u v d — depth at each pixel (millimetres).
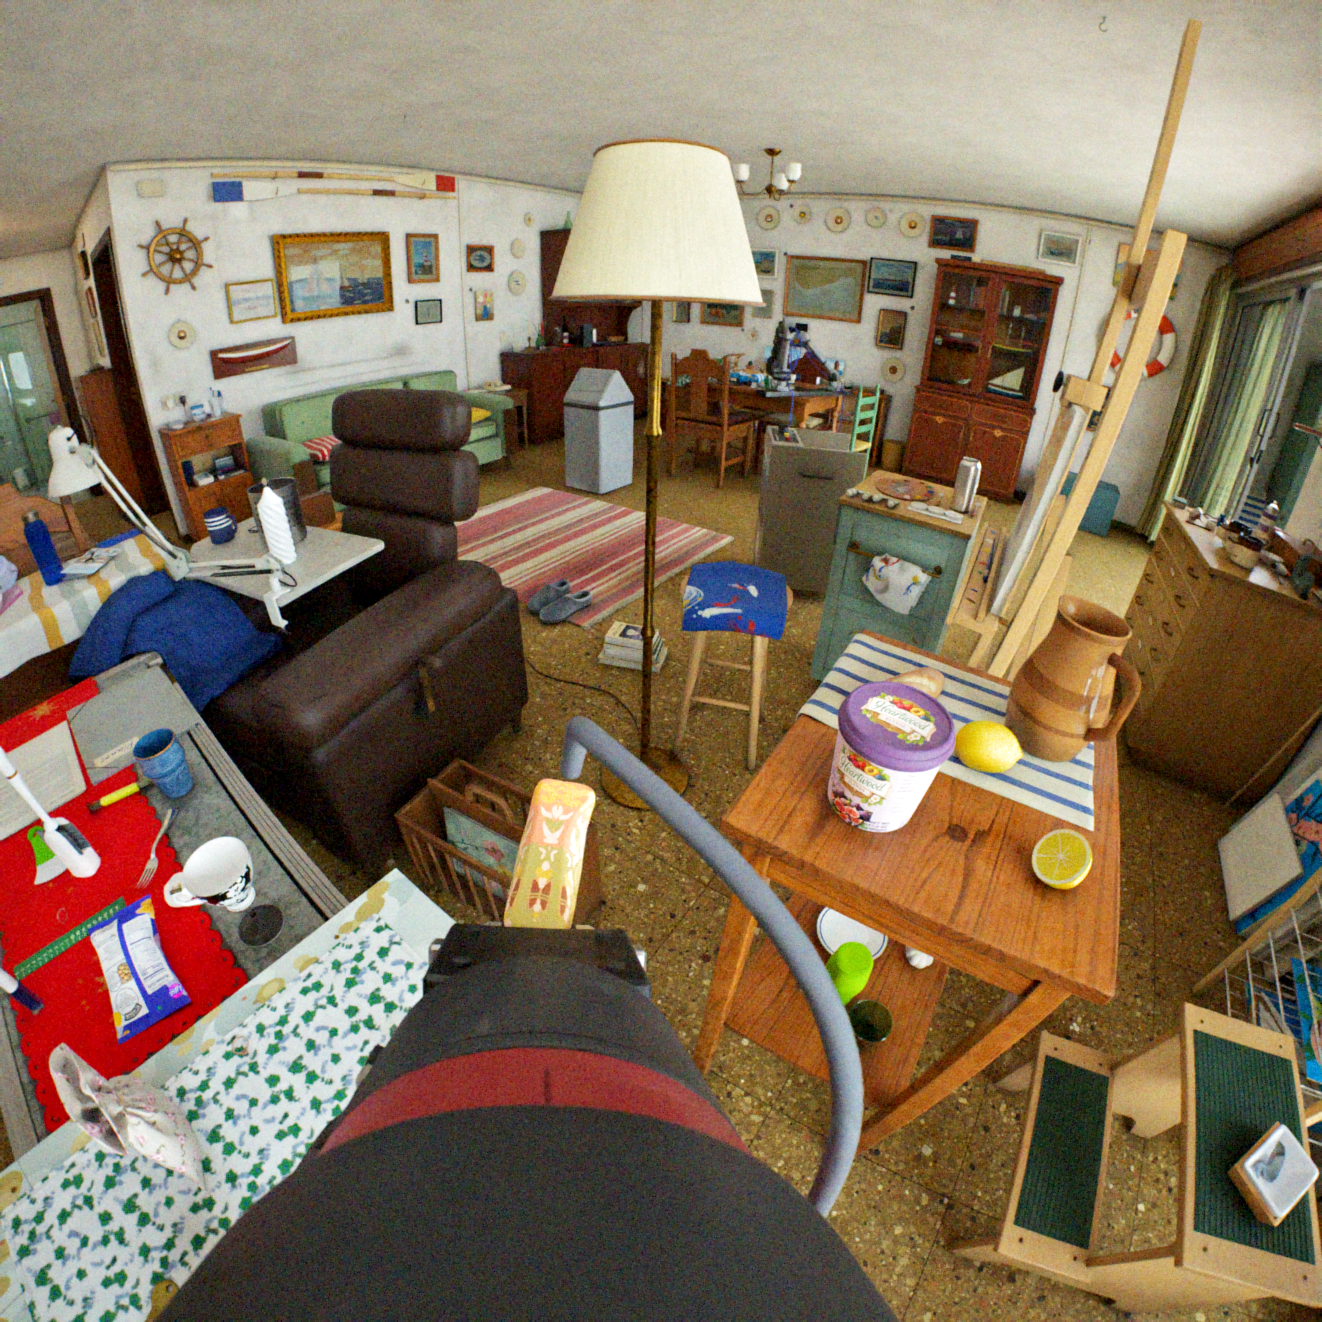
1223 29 816
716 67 1952
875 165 3238
